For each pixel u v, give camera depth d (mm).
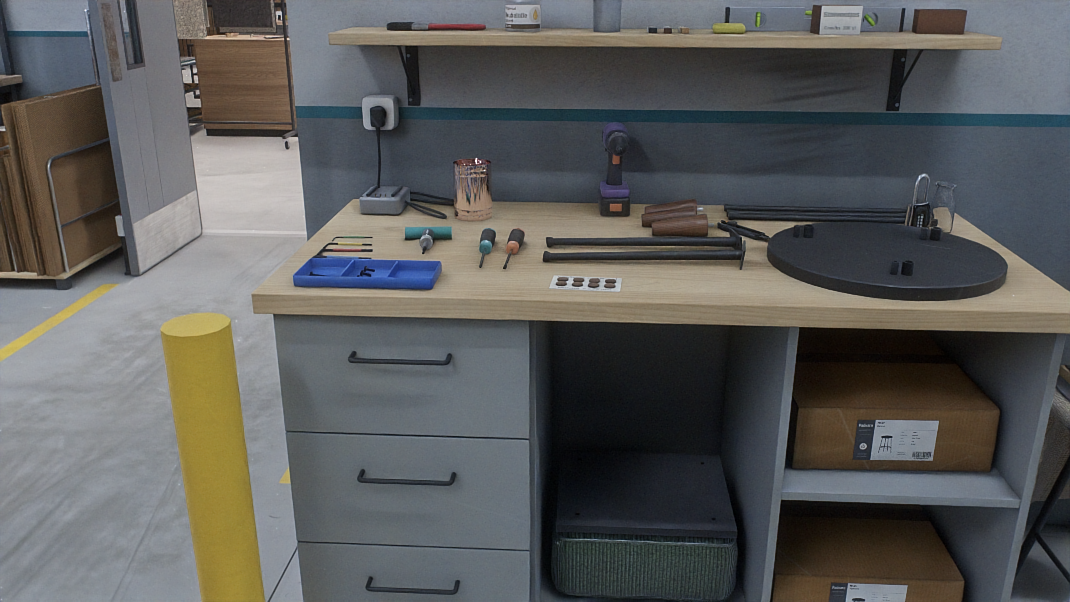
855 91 2186
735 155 2255
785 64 2175
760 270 1786
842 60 2164
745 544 2071
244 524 1613
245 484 1602
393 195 2179
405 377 1720
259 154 7576
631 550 1984
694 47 1965
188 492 1575
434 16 2187
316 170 2334
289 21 2211
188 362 1475
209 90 8246
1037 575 2334
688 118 2232
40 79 5032
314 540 1859
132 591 2266
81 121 4494
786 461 1888
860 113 2202
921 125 2203
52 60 4992
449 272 1769
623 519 2005
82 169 4513
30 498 2661
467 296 1640
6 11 4917
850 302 1616
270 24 7582
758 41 1951
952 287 1619
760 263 1828
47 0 4884
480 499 1801
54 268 4309
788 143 2237
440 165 2309
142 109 4552
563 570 2017
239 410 1566
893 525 2127
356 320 1686
